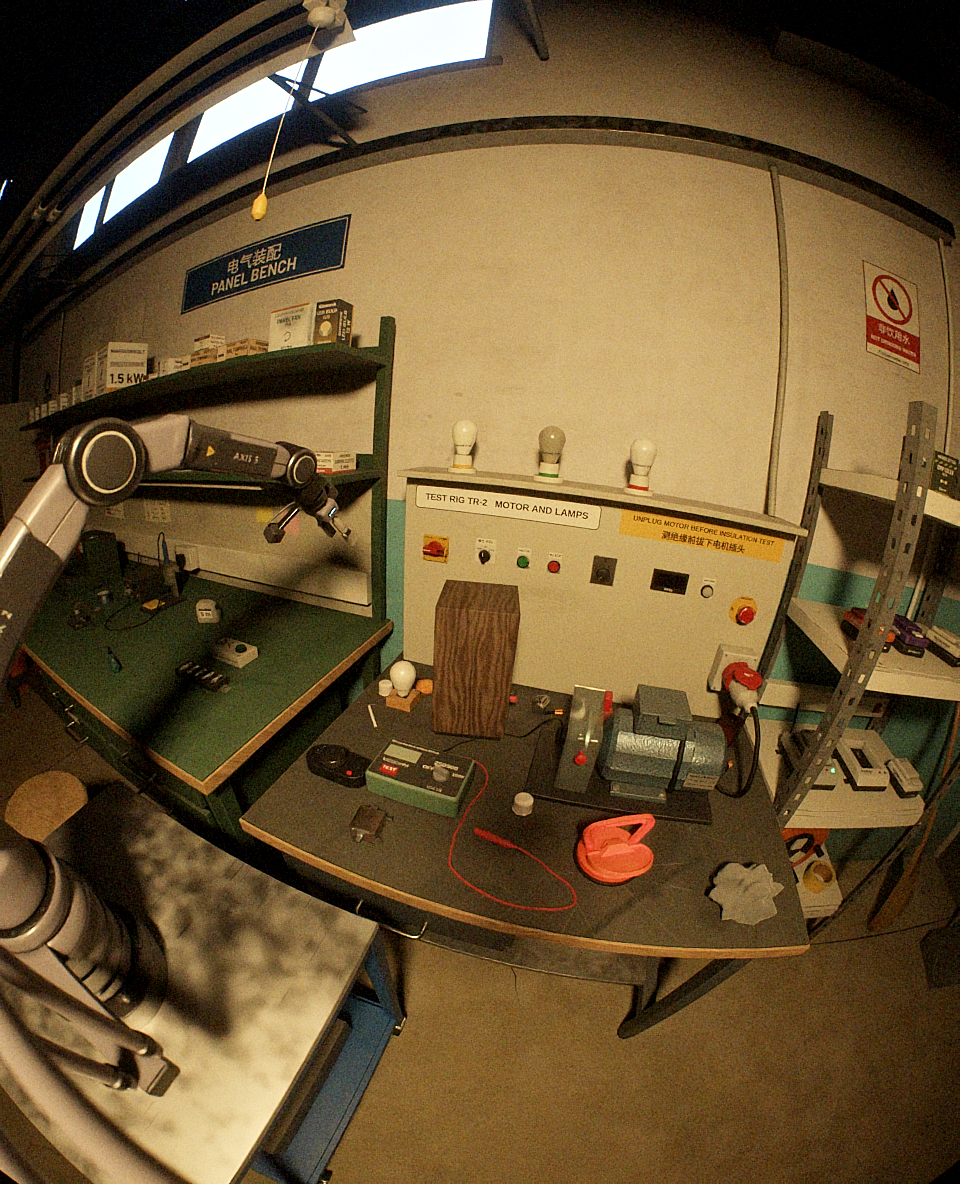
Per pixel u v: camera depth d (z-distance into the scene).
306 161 0.797
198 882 0.439
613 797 0.686
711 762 0.622
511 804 0.683
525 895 0.507
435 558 1.004
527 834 0.620
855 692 0.556
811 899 0.774
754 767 0.639
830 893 0.770
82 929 0.202
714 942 0.397
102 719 0.673
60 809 0.645
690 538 0.825
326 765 0.683
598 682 0.993
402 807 0.659
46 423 1.317
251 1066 0.211
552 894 0.508
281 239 0.977
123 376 1.048
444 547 0.989
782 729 0.960
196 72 0.283
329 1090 0.412
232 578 1.381
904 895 0.723
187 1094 0.143
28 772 1.147
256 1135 0.125
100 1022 0.090
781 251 0.626
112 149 0.417
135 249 1.048
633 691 0.974
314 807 0.631
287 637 1.092
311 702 0.952
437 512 0.972
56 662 0.779
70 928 0.190
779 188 0.547
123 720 0.663
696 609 0.867
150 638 0.985
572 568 0.923
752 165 0.554
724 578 0.827
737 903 0.425
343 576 1.186
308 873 0.611
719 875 0.486
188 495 1.331
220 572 1.345
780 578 0.785
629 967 0.771
